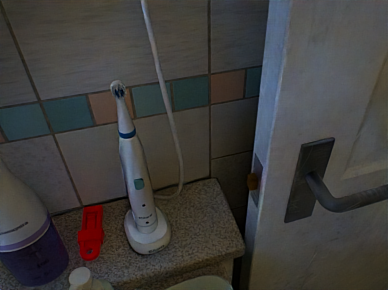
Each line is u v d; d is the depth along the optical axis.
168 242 0.545
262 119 0.416
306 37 0.330
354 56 0.365
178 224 0.576
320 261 0.700
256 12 0.459
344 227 0.623
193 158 0.597
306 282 0.753
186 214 0.589
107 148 0.524
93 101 0.466
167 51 0.454
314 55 0.347
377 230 0.694
